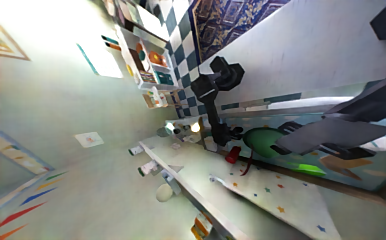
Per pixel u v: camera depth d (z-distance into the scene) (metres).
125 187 0.549
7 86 0.785
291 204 0.283
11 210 0.517
